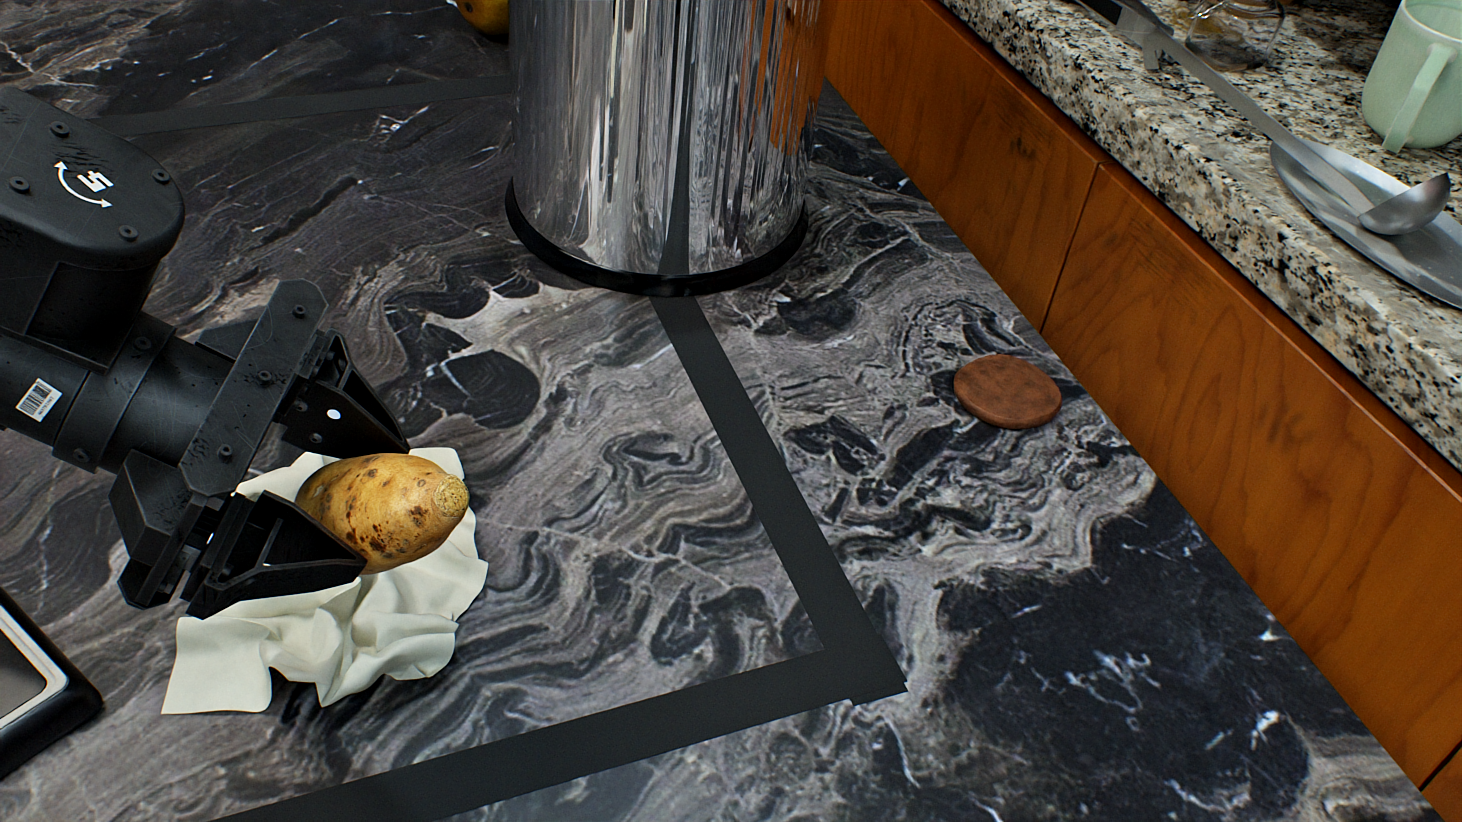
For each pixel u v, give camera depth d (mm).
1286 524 927
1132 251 1026
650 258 890
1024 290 1181
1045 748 657
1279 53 1049
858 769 637
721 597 710
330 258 905
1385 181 898
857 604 715
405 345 843
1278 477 925
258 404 453
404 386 814
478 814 600
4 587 671
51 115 421
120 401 445
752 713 655
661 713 650
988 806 629
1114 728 670
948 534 762
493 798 607
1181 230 982
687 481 774
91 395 442
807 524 757
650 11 763
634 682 663
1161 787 646
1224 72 1013
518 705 646
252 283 876
